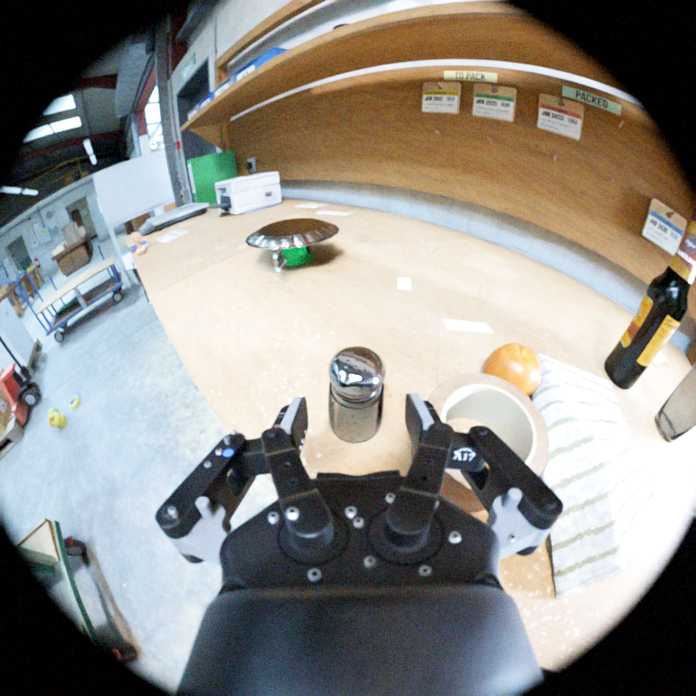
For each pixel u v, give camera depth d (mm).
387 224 689
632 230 297
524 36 127
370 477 84
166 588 570
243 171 1202
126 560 604
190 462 1034
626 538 87
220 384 258
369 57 373
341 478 84
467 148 497
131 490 868
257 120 895
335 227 472
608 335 320
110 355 1595
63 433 1006
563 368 240
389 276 433
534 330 325
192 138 1674
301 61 387
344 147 740
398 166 667
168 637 398
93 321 2021
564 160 341
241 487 99
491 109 368
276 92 649
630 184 243
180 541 57
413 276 435
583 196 357
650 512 99
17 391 954
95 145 4840
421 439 118
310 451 206
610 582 74
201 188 1128
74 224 3305
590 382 226
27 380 1029
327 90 610
